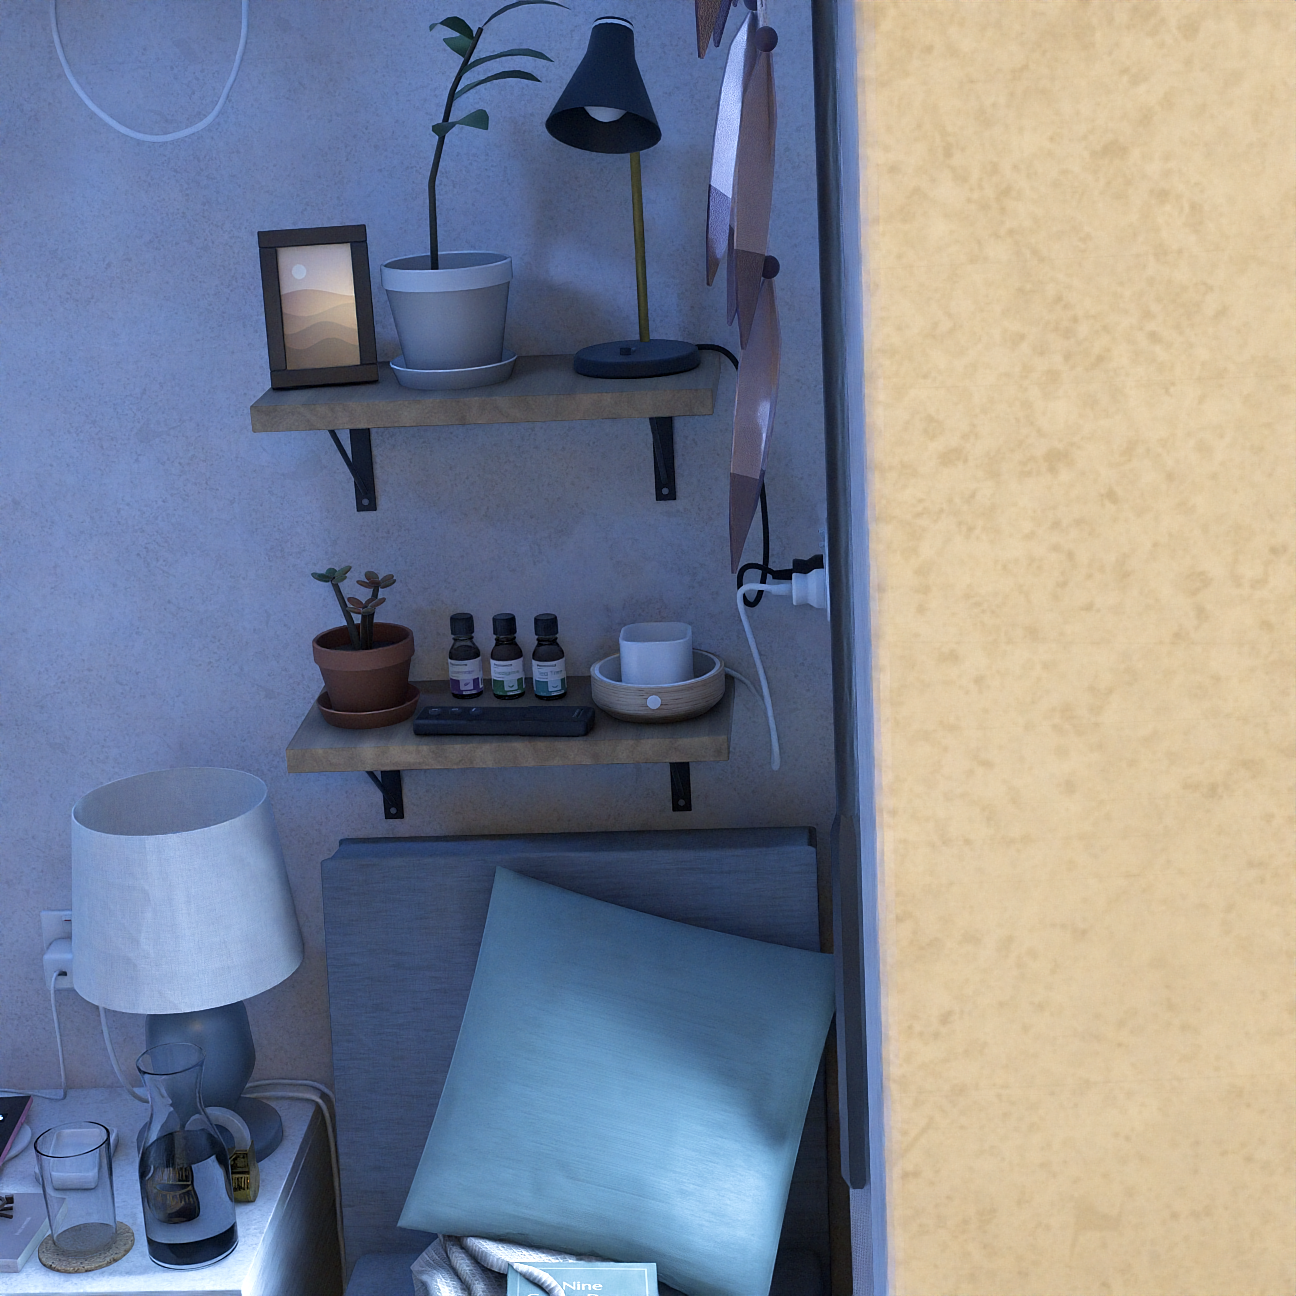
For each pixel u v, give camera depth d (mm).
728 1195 2268
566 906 2350
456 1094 2297
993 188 459
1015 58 452
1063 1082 515
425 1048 2428
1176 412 470
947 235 462
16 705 2501
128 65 2296
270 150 2312
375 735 2306
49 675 2488
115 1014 2602
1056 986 508
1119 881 500
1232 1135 516
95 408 2400
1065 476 475
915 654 488
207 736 2498
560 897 2357
